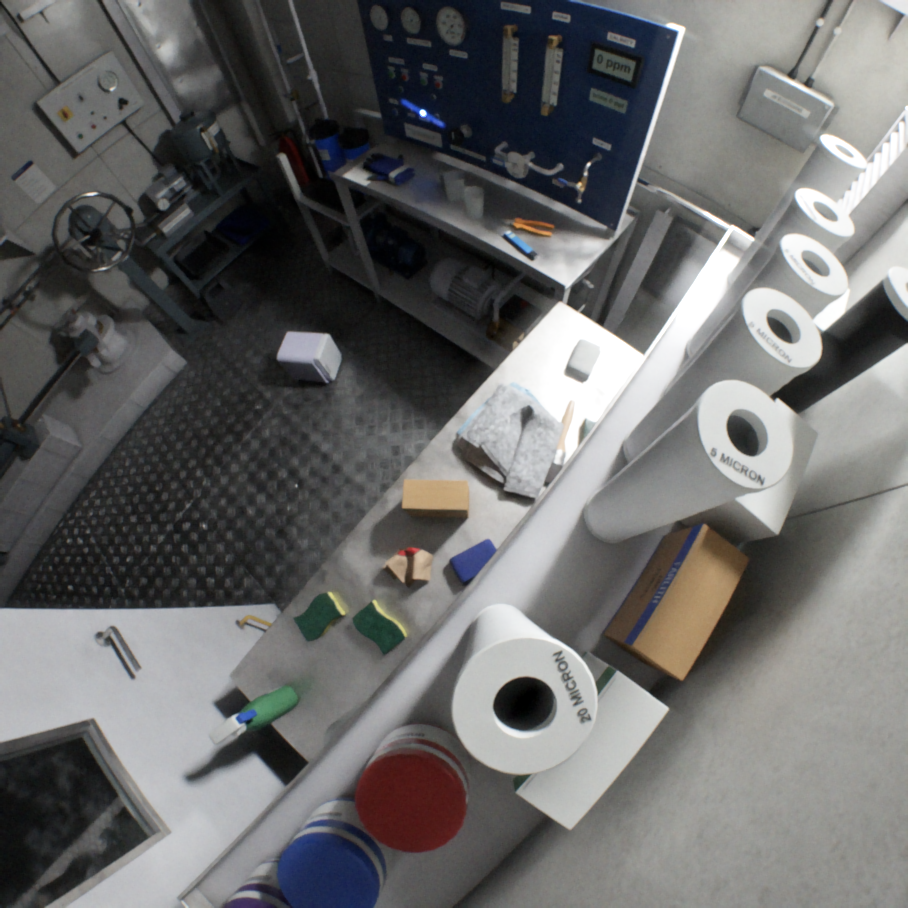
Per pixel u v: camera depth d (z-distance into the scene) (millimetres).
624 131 844
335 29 1267
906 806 90
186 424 2050
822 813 123
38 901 1082
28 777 1367
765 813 152
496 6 718
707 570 317
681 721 290
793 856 118
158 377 2057
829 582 238
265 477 1921
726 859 148
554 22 686
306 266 2374
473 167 1354
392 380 2056
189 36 1391
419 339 2129
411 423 1974
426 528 886
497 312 1689
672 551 361
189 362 2192
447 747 320
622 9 712
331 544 1802
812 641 217
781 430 185
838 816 115
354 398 2034
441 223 1241
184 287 2422
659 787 246
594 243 1192
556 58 758
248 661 800
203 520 1863
